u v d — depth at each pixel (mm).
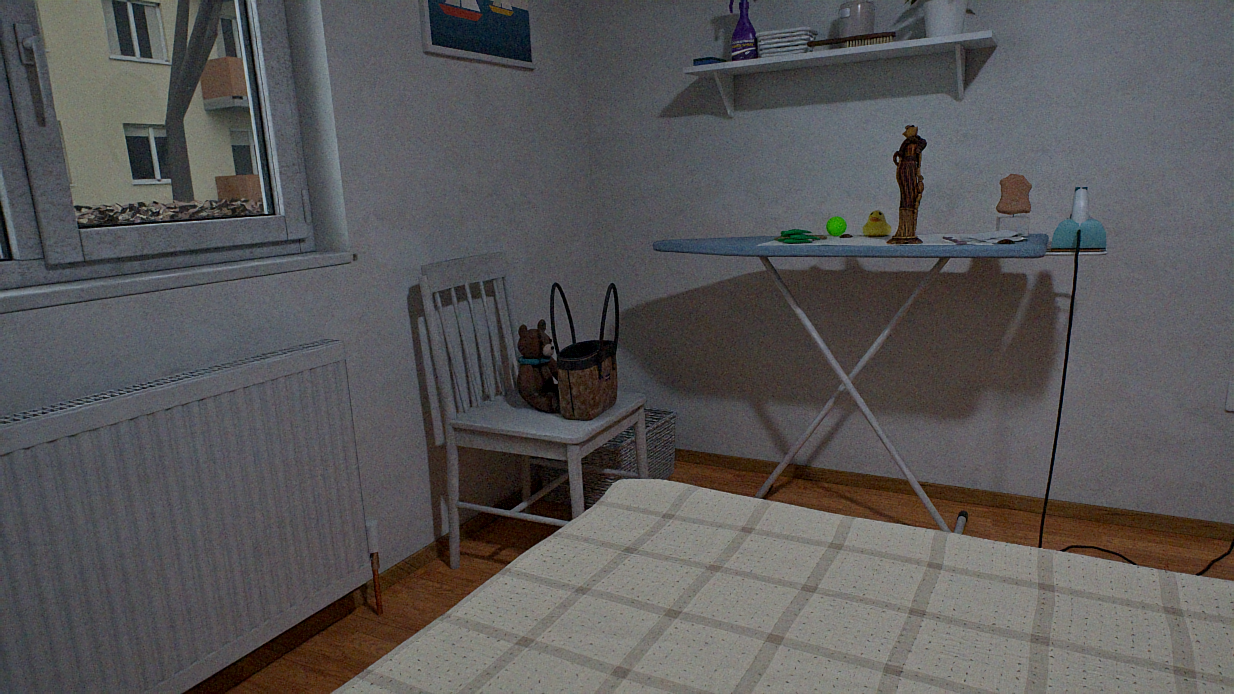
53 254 1512
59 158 1511
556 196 2813
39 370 1417
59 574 1351
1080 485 2406
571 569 907
